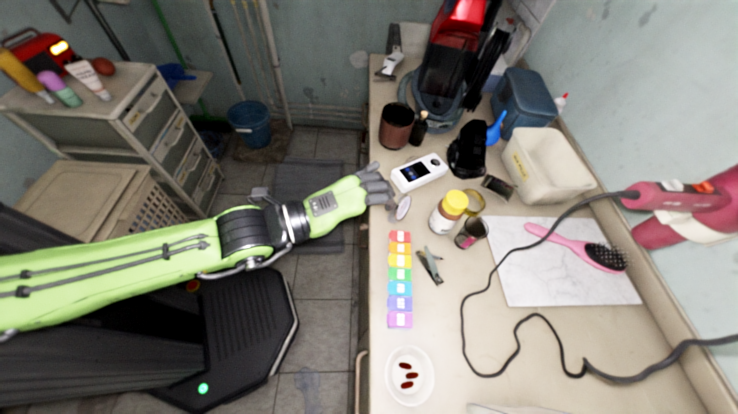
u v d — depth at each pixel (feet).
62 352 1.417
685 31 1.632
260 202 5.038
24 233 1.426
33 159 3.023
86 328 1.598
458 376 1.370
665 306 1.620
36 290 0.786
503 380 1.385
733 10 1.427
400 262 1.599
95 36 3.664
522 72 2.532
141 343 2.044
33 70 2.641
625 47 1.992
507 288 1.652
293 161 5.674
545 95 2.343
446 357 1.413
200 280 3.369
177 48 4.544
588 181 1.949
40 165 3.094
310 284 4.294
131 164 3.121
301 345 3.796
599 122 2.172
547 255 1.823
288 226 1.147
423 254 1.716
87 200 2.762
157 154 3.376
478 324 1.529
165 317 2.430
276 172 5.455
